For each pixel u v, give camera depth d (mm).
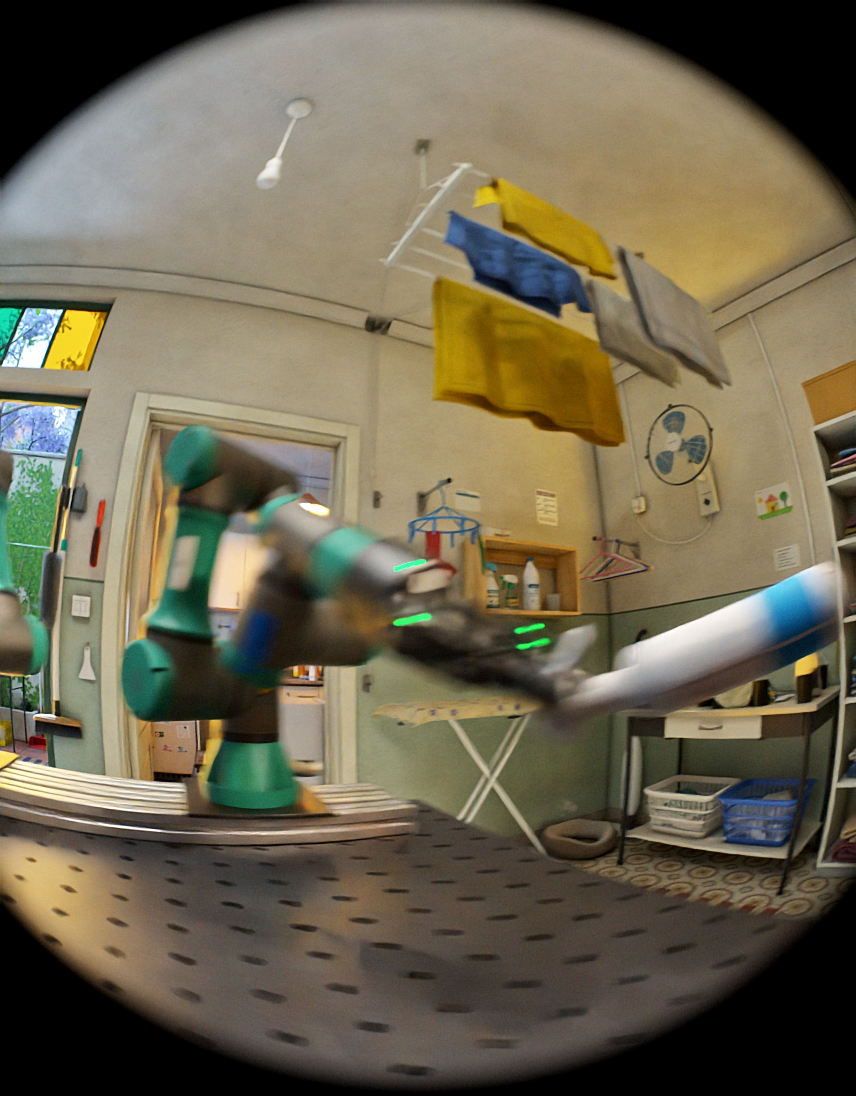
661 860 1836
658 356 1587
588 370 1788
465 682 272
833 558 1633
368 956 270
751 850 1366
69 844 356
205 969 215
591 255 1210
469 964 257
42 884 249
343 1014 189
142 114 1032
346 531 391
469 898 382
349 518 2257
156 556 4099
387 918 338
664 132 1182
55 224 1429
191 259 1932
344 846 523
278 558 411
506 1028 172
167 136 1185
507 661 280
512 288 1355
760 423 2062
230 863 426
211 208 1637
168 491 4259
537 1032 163
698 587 2366
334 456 2387
